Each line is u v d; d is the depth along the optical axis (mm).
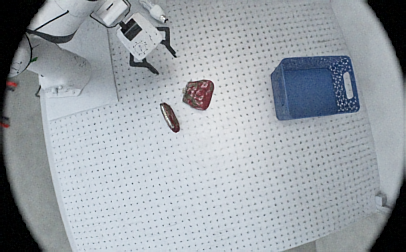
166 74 669
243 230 636
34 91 1456
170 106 662
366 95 651
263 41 678
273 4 689
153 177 646
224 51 675
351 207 642
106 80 655
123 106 661
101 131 655
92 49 662
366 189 646
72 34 371
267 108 663
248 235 635
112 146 652
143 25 455
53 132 654
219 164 650
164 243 632
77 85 620
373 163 652
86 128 655
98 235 632
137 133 655
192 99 632
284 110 579
